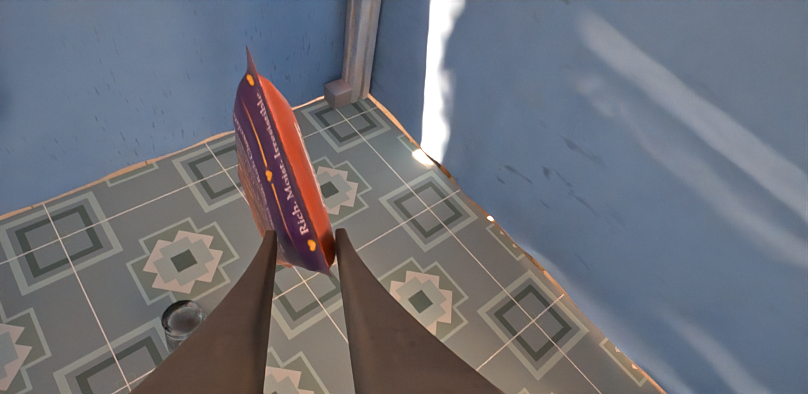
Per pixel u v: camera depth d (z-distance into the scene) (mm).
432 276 693
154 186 708
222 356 92
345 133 840
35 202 656
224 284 633
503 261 730
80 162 659
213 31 647
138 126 681
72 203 669
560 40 534
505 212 745
